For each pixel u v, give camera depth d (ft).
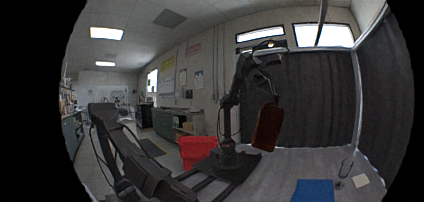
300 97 3.226
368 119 1.606
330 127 2.721
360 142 1.791
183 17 6.282
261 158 2.668
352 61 2.250
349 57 2.355
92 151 2.716
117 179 0.499
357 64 2.154
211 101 8.111
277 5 5.398
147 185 0.293
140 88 17.017
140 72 17.410
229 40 7.371
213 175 1.976
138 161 0.357
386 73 0.775
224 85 7.575
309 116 3.105
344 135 2.441
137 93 18.369
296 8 5.087
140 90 16.278
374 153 0.952
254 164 2.399
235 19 7.130
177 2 4.582
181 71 9.824
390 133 0.550
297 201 1.108
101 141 0.487
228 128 2.495
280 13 5.624
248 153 3.246
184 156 5.101
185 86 9.530
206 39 8.389
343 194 0.779
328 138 2.716
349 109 2.428
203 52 8.505
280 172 2.103
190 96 8.998
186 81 9.463
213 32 8.058
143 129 11.101
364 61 1.681
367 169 0.893
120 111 4.527
